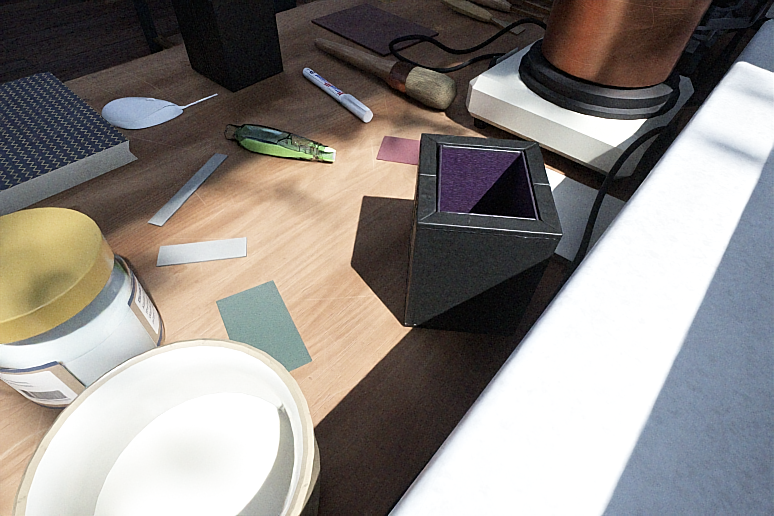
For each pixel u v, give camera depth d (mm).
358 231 381
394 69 525
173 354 205
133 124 468
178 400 233
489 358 302
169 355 205
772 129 289
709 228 222
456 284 274
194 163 436
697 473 142
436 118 510
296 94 536
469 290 277
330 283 341
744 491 139
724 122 293
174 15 2985
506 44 659
